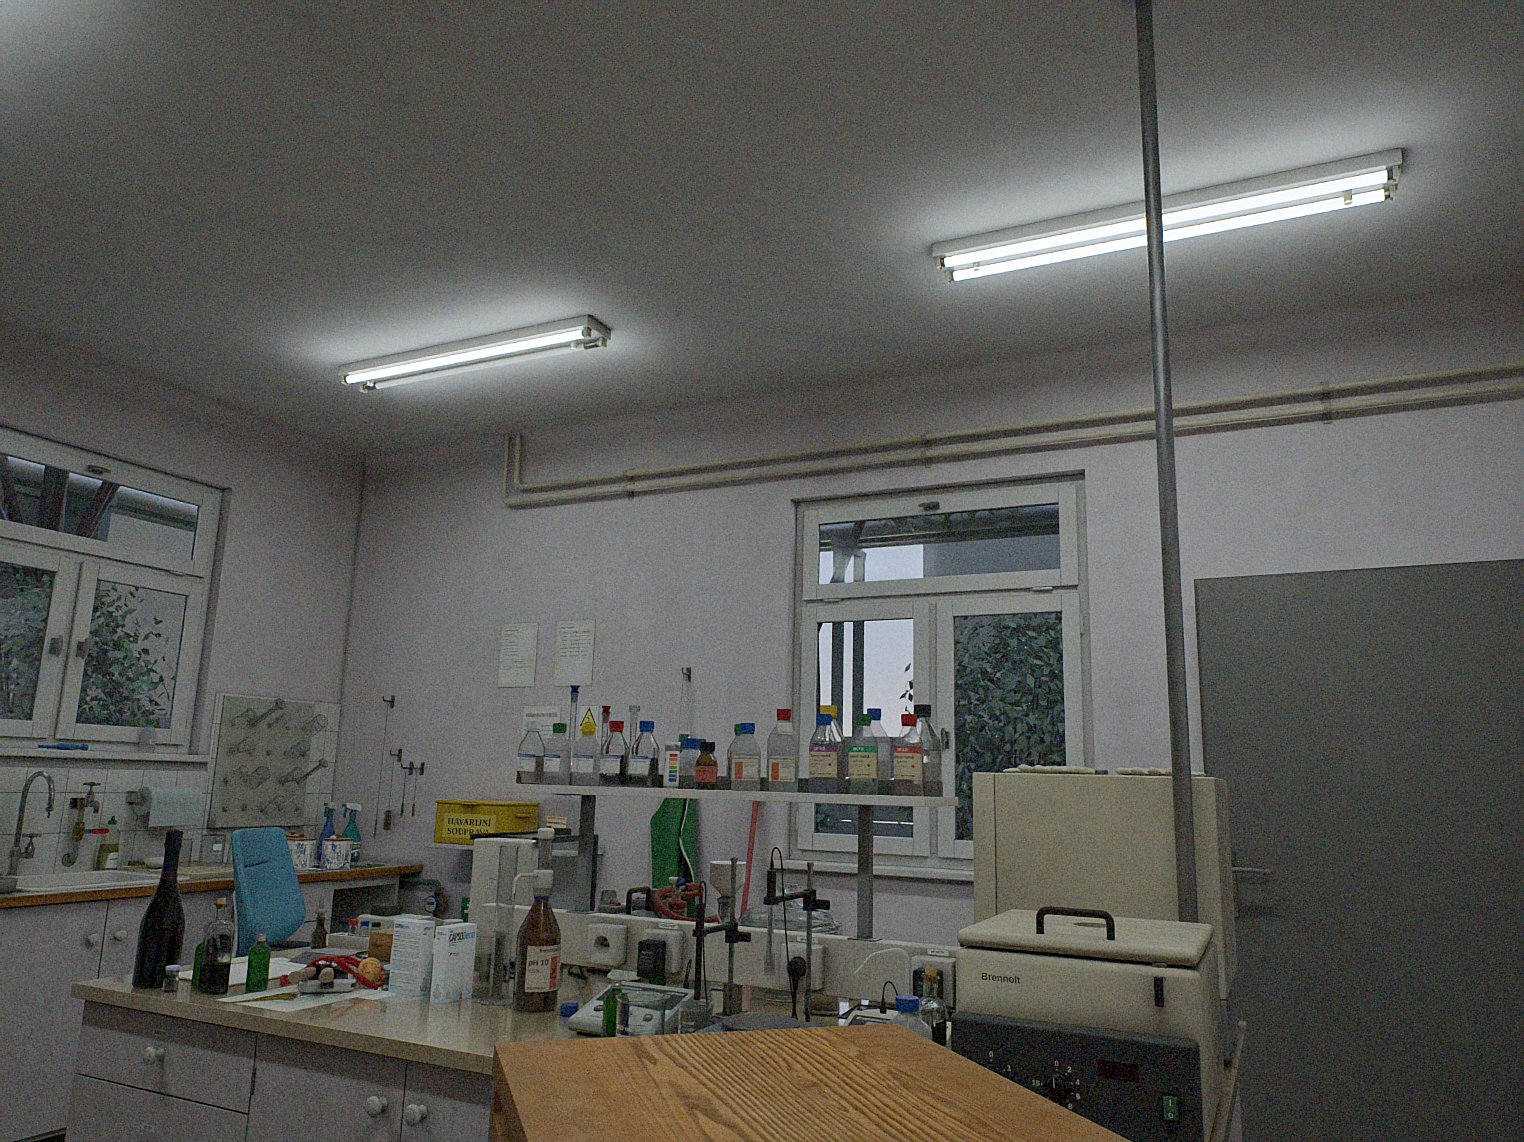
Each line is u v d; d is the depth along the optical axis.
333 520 5.396
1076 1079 1.424
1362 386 3.496
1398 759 3.186
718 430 4.655
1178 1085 1.370
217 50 2.432
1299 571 3.526
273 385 4.547
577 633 4.783
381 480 5.528
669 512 4.689
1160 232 2.076
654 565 4.671
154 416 4.563
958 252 3.179
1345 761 3.251
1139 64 2.162
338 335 4.007
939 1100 1.009
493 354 3.967
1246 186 2.825
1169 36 2.304
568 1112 0.942
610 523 4.821
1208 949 1.636
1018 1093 1.039
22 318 3.930
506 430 5.057
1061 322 3.727
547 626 4.870
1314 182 2.767
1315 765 3.287
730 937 1.988
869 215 3.061
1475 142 2.646
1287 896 3.258
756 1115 0.948
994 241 3.120
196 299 3.731
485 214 3.113
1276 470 3.615
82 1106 2.244
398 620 5.289
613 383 4.418
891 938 3.900
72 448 4.305
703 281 3.494
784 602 4.353
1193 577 3.669
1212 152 2.716
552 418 4.870
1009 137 2.677
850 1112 0.964
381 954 2.715
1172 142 2.679
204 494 4.803
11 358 4.056
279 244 3.324
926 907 3.864
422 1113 1.849
